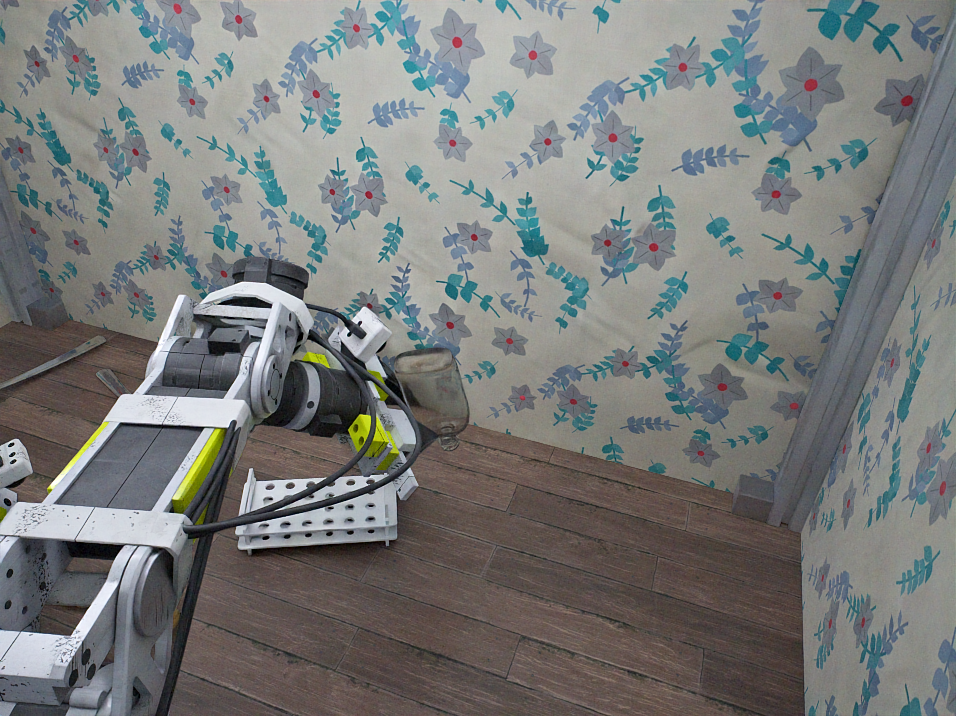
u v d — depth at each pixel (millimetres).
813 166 679
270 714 653
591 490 903
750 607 770
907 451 569
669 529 856
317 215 900
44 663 298
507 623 741
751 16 633
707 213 736
